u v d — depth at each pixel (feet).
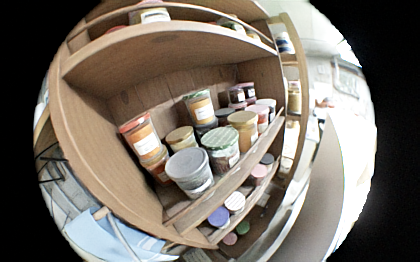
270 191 2.174
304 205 1.264
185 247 1.518
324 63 2.747
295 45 0.622
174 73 0.968
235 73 1.525
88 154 0.189
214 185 0.577
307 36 1.129
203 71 1.170
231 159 0.717
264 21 0.630
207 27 0.293
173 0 0.271
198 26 0.270
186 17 0.590
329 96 3.839
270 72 1.133
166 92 0.978
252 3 0.325
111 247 0.206
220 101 1.452
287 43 0.788
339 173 0.411
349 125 0.728
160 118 1.008
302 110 1.078
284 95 1.160
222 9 0.504
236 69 1.521
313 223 0.475
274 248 1.659
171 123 1.095
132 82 0.645
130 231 0.471
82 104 0.211
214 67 1.252
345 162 0.350
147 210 0.392
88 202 0.574
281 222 2.829
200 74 1.157
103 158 0.286
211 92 1.321
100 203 0.709
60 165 0.309
